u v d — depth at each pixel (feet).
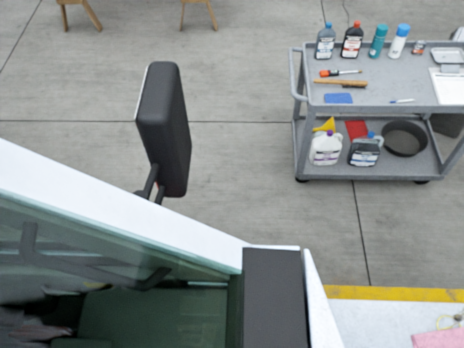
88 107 10.988
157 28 13.026
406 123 9.210
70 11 13.831
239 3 13.681
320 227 8.527
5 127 10.672
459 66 7.336
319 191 9.063
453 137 9.771
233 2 13.732
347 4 13.373
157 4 13.859
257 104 10.780
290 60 7.507
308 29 12.651
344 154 9.019
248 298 2.927
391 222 8.526
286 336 2.785
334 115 9.559
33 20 13.602
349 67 7.584
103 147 10.111
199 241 2.832
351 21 12.804
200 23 13.089
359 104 6.819
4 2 14.355
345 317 4.253
